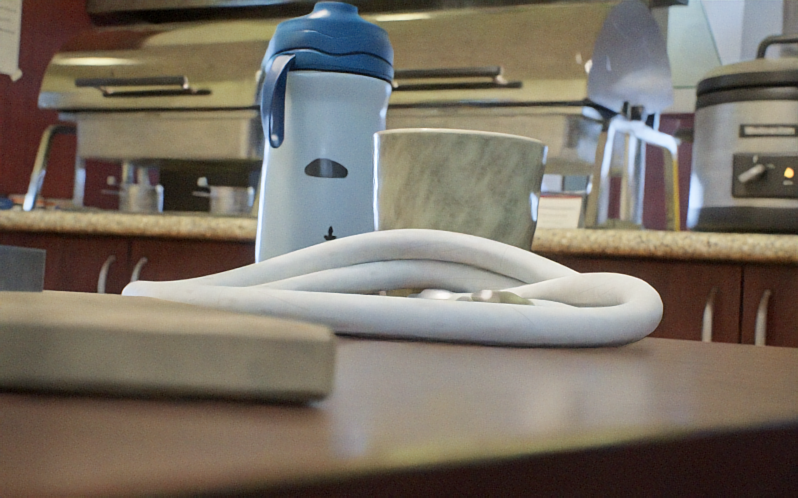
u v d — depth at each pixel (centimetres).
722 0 864.1
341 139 83.3
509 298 53.5
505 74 274.7
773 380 33.7
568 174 302.9
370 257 66.2
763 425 21.1
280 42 84.5
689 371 35.9
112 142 331.7
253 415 15.6
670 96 299.2
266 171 84.9
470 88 277.9
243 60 308.8
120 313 18.1
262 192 85.2
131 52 327.2
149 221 305.4
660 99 294.8
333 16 83.5
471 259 65.8
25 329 16.5
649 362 40.7
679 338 262.3
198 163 333.7
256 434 13.6
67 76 333.2
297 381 17.2
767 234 259.8
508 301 53.3
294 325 17.5
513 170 68.4
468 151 67.6
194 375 16.9
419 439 14.1
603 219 1455.3
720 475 19.4
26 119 379.9
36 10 381.6
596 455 16.0
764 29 889.7
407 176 68.4
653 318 51.2
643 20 286.1
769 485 21.1
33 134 382.1
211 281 62.0
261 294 47.2
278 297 46.8
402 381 23.7
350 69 83.3
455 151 67.6
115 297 34.6
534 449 15.0
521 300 54.0
